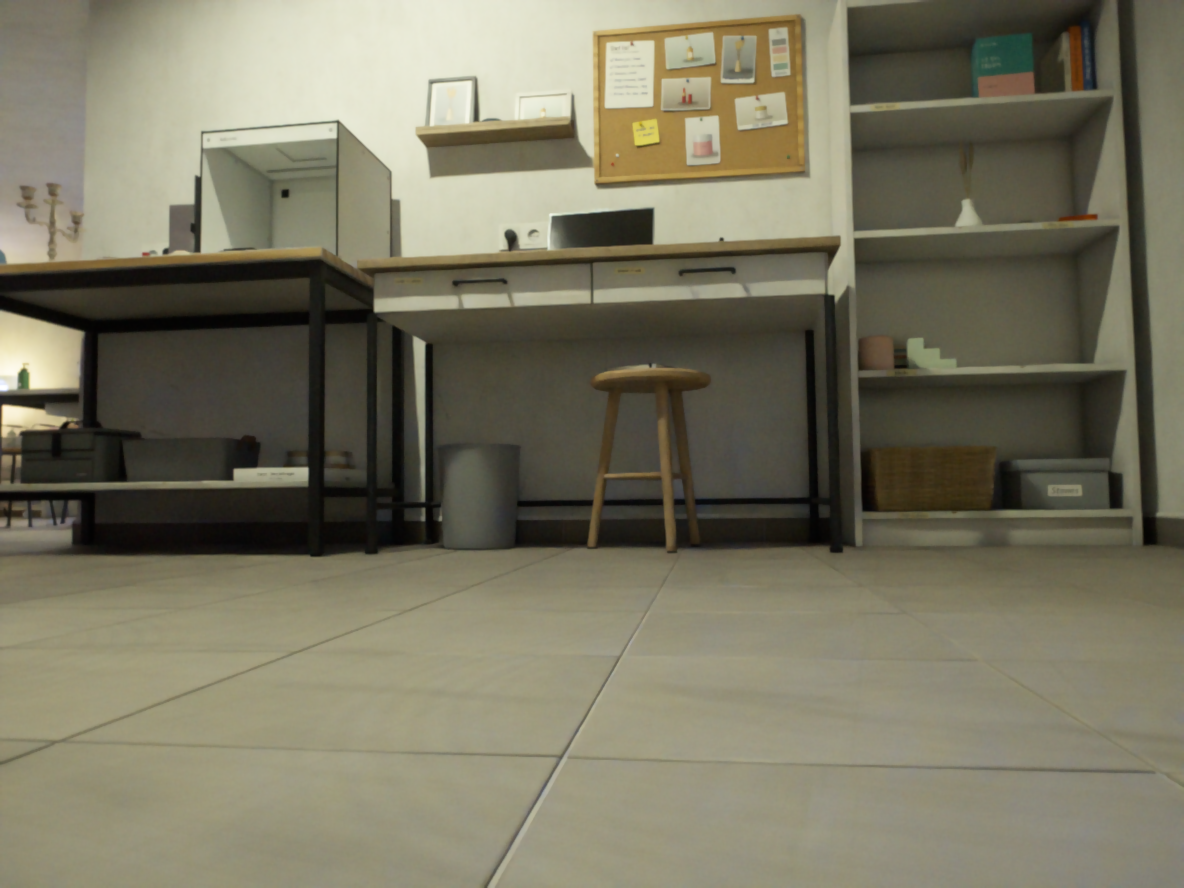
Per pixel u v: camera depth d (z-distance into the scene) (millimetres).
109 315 2827
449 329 2517
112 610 1145
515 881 325
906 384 2494
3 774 456
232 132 2450
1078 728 520
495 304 2243
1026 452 2525
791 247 2120
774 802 405
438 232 2819
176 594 1333
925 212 2599
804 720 548
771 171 2670
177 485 2247
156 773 456
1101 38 2344
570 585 1399
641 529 2672
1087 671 684
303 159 2680
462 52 2840
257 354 2880
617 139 2745
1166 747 479
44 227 7620
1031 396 2531
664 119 2728
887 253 2503
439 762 470
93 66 3018
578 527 2698
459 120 2787
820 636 870
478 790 424
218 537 2854
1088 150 2442
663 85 2733
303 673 715
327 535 2804
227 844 360
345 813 395
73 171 6338
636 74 2746
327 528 2806
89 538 2866
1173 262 2137
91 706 606
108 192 2984
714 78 2714
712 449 2666
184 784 438
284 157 2645
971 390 2555
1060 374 2317
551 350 2749
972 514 2272
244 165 2675
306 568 1809
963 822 376
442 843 359
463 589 1366
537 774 448
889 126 2460
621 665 734
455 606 1147
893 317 2595
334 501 2818
